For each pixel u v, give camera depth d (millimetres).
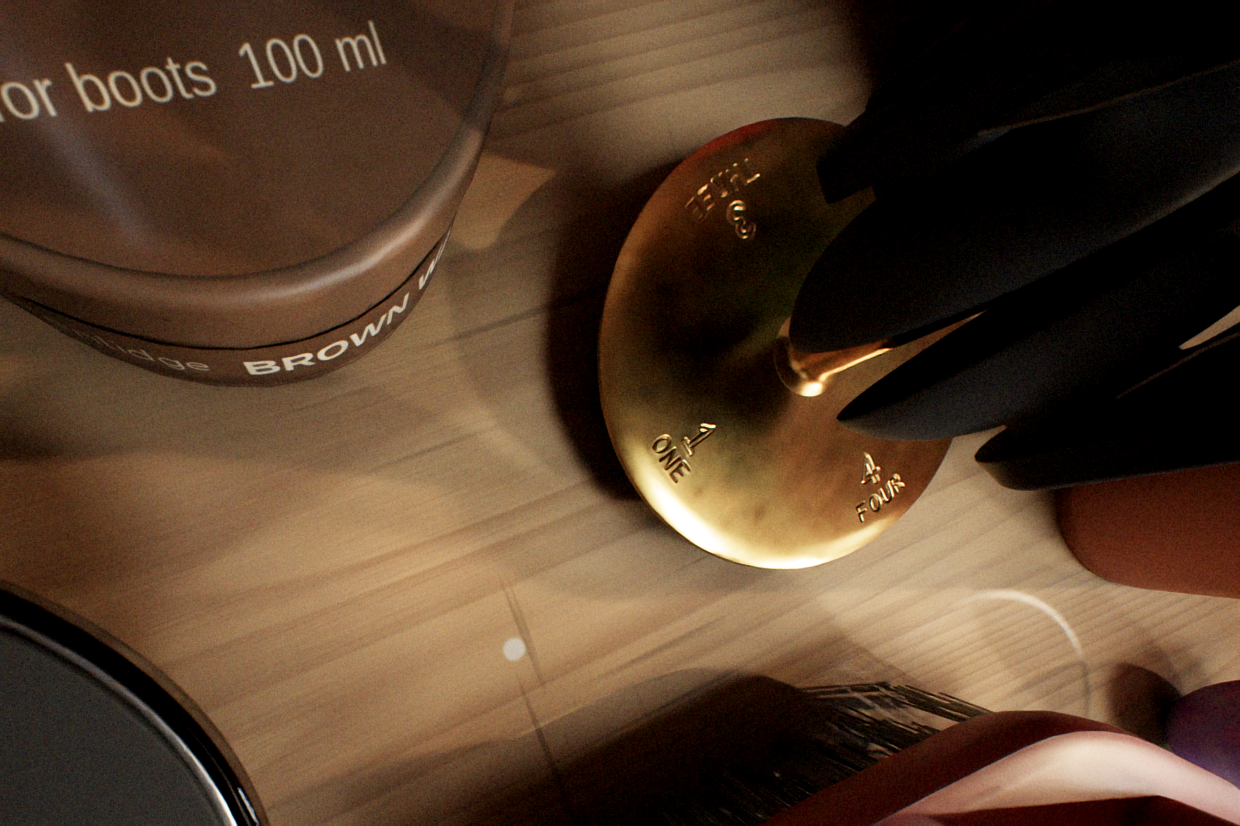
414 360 100
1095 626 149
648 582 116
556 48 104
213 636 94
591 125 106
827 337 73
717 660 121
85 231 55
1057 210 56
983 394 65
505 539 107
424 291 94
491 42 65
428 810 106
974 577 138
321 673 99
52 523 87
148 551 90
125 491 89
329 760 100
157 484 90
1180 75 50
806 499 104
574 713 113
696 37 111
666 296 94
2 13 53
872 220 70
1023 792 94
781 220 98
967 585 138
